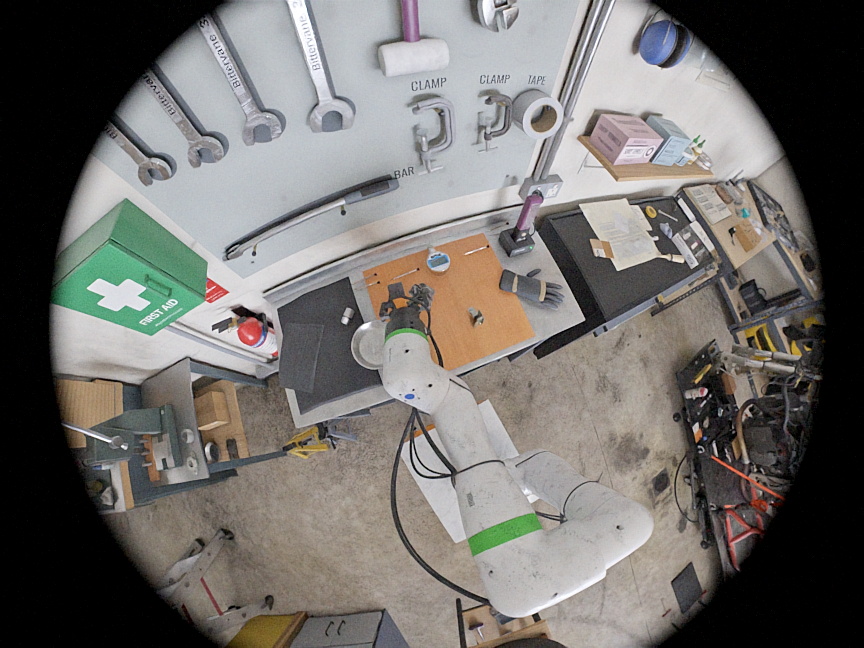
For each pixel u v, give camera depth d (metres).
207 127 0.249
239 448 1.133
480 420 0.525
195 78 0.178
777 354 0.795
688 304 1.771
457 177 0.638
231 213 0.437
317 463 1.453
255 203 0.453
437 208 0.786
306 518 1.328
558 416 1.540
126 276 0.297
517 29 0.265
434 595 1.167
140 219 0.299
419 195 0.659
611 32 0.282
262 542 1.234
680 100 0.460
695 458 1.295
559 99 0.467
